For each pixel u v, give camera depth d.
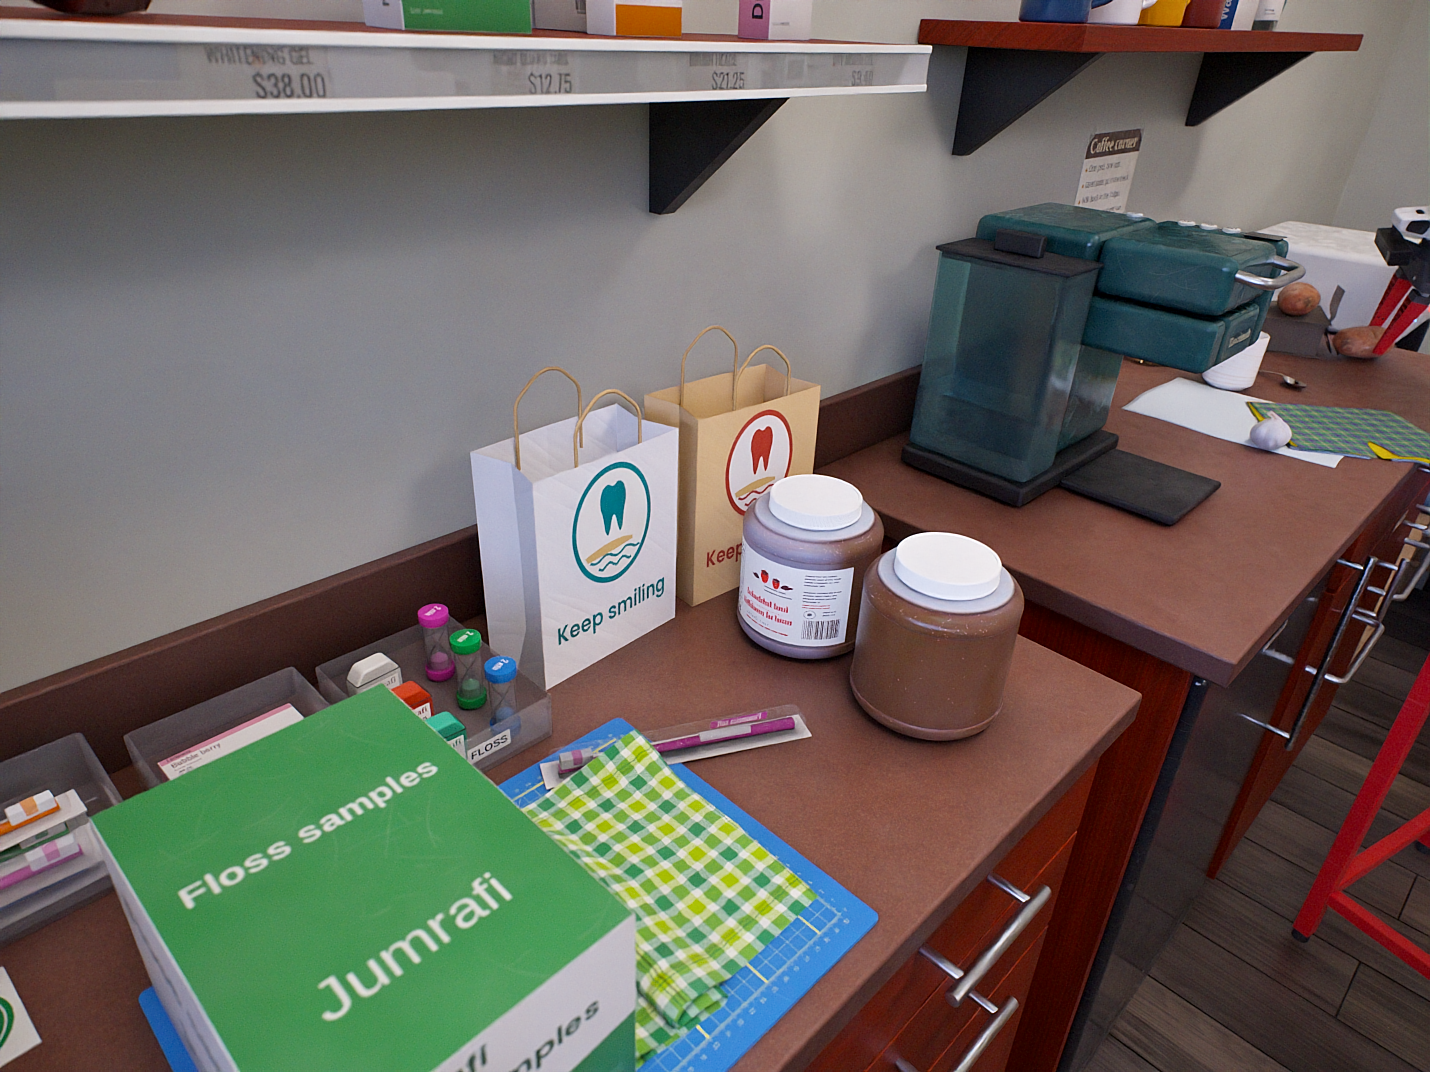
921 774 0.735
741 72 0.641
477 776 0.516
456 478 0.845
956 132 1.194
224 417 0.681
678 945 0.575
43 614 0.646
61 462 0.619
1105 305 1.077
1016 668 0.862
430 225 0.739
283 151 0.644
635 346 0.941
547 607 0.770
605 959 0.437
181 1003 0.448
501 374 0.838
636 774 0.705
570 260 0.846
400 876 0.455
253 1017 0.391
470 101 0.509
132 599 0.683
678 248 0.933
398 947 0.421
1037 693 0.831
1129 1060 1.480
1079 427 1.230
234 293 0.655
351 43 0.457
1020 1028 1.267
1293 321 1.727
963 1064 0.753
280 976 0.407
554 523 0.741
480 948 0.422
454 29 0.552
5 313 0.570
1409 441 1.374
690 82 0.613
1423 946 1.694
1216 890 1.779
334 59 0.457
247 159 0.631
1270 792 1.843
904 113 1.110
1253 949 1.669
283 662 0.768
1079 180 1.487
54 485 0.621
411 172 0.712
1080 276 1.038
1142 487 1.180
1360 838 1.560
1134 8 1.108
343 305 0.713
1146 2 1.145
